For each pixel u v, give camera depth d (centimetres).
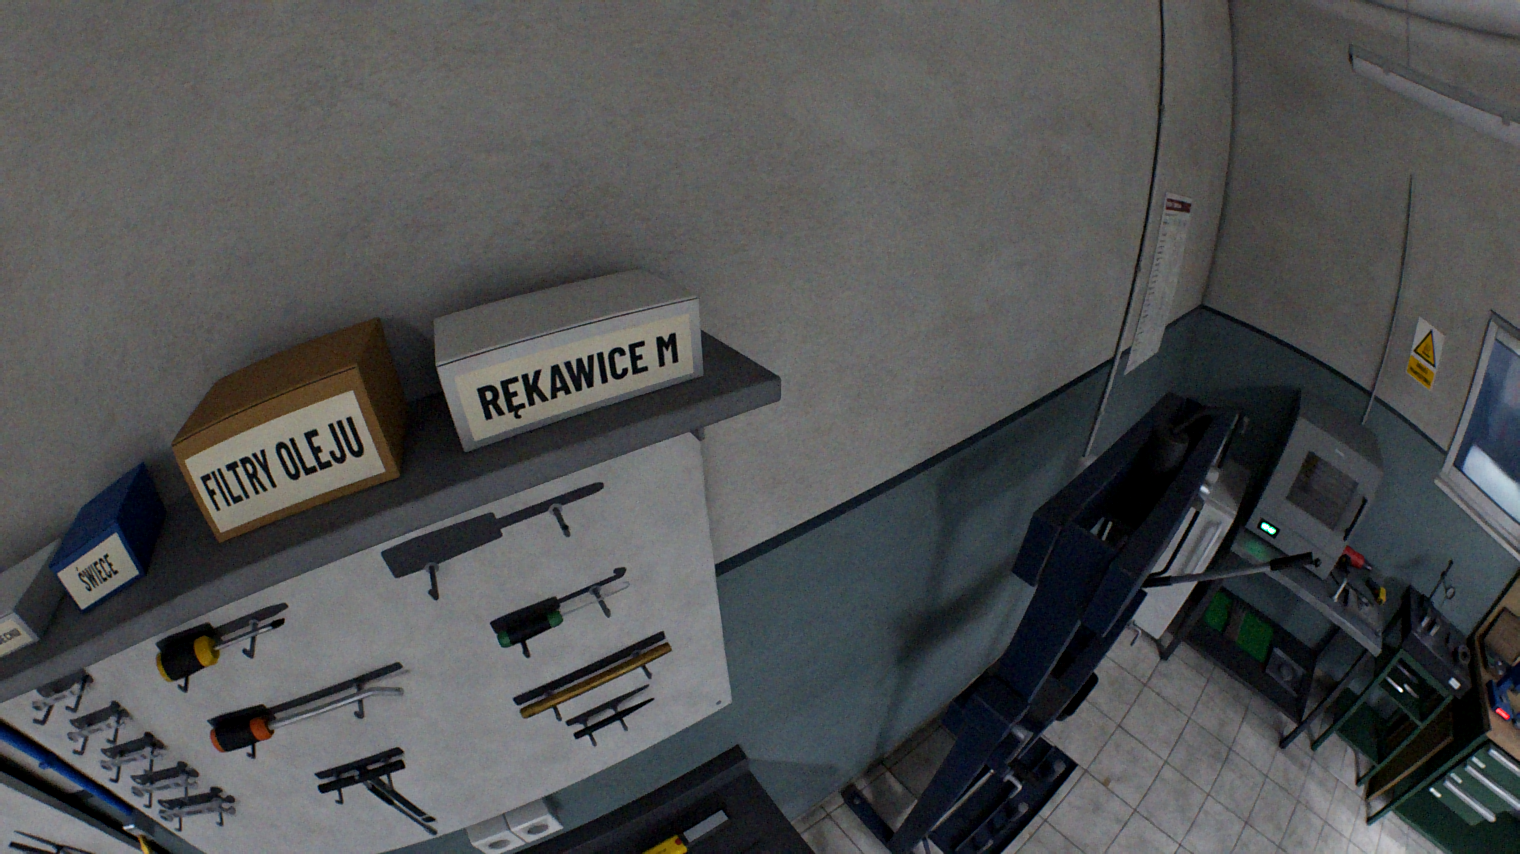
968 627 153.1
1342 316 130.8
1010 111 61.4
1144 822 135.3
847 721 128.1
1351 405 136.2
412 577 38.3
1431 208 61.6
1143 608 211.8
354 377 22.0
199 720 23.9
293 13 15.3
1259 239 158.2
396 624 38.8
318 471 22.5
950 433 88.1
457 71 26.9
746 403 35.4
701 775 90.0
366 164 26.1
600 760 66.2
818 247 53.7
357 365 21.9
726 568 68.3
